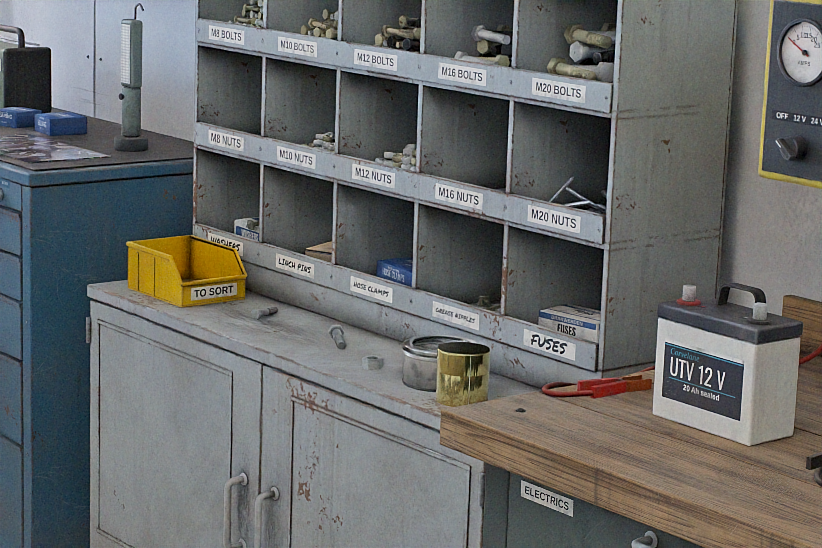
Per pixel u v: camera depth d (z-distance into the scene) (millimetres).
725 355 2587
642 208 3072
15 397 4012
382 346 3437
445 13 3354
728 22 3116
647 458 2509
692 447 2562
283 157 3682
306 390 3306
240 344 3439
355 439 3213
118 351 3776
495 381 3236
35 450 3993
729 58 3132
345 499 3251
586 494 2488
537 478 2557
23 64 4611
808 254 3128
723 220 3260
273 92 3727
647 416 2698
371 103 3583
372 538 3204
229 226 4000
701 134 3124
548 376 3181
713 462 2502
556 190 3270
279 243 3799
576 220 3087
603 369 3084
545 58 3202
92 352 3855
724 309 2645
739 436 2584
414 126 3655
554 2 3192
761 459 2522
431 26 3341
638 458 2507
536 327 3186
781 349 2577
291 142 3773
